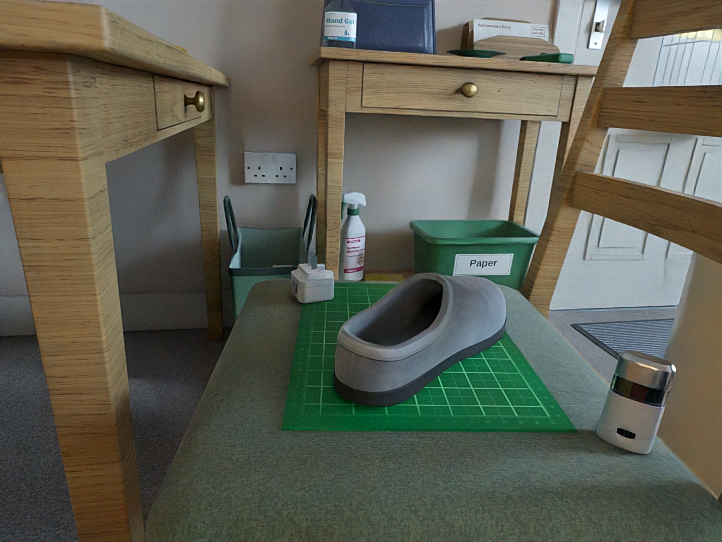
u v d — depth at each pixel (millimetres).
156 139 600
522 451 347
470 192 1564
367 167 1476
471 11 1386
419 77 1133
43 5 281
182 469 322
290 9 1299
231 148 1385
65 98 329
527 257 1379
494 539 292
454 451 343
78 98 337
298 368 433
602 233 1701
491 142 1523
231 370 437
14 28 282
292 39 1324
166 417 1103
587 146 609
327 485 310
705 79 1592
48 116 330
